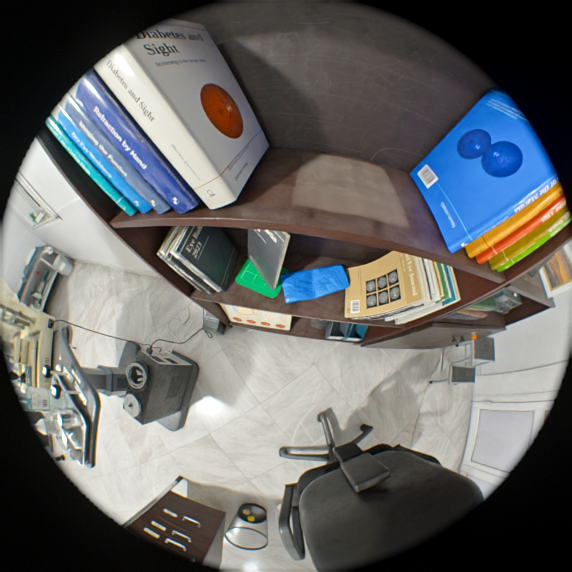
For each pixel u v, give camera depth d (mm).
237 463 758
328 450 737
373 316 536
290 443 844
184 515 305
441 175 206
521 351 482
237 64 147
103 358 984
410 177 296
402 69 107
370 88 165
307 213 220
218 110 149
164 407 684
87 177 147
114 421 747
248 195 237
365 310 555
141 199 200
